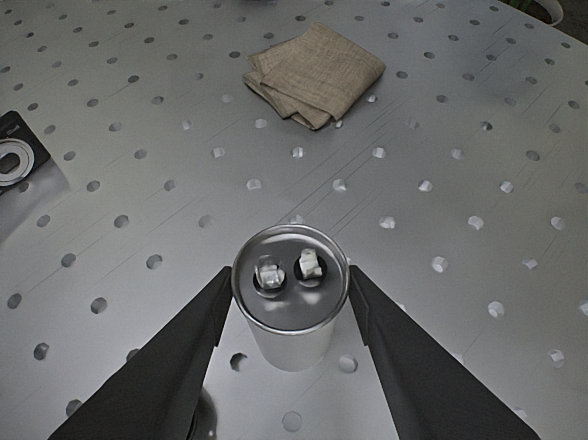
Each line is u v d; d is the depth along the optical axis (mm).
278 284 159
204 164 336
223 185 323
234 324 263
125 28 453
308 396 238
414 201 310
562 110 363
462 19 446
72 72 412
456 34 429
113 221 308
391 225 310
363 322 139
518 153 335
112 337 259
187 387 99
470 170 325
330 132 351
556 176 321
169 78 398
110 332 261
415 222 300
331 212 307
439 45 418
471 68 396
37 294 276
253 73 391
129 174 332
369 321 133
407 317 125
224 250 292
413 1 467
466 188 316
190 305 136
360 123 356
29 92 398
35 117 376
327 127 354
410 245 290
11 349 255
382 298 141
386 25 439
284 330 156
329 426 228
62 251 295
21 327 263
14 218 312
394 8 458
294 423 240
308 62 377
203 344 119
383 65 380
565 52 414
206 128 358
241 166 333
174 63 411
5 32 470
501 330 255
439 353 102
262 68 384
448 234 294
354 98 357
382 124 355
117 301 273
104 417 77
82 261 290
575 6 1900
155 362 99
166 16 463
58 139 358
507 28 437
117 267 287
